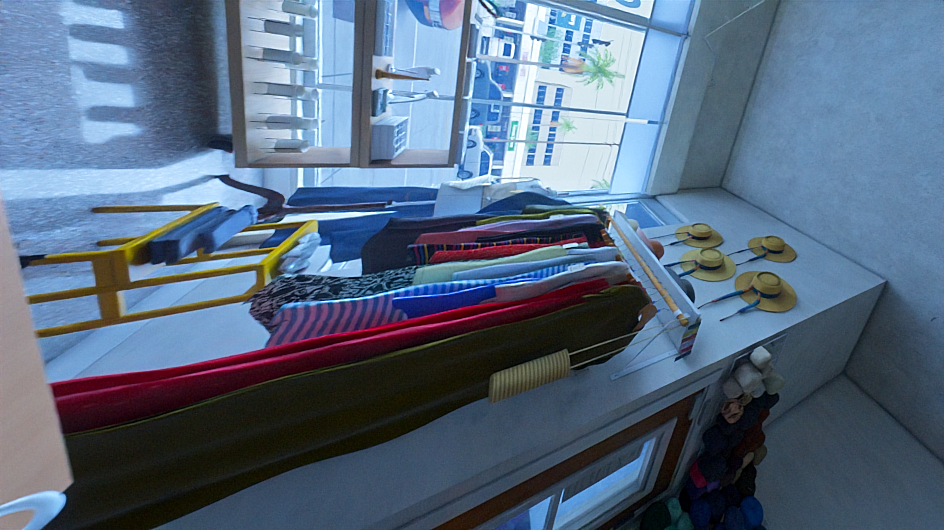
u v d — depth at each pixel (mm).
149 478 633
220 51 1411
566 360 969
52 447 301
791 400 2045
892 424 2096
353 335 813
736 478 1581
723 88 3469
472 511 901
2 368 261
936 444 1939
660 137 3193
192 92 1306
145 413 628
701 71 3088
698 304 1693
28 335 274
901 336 2157
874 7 2573
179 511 678
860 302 2117
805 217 2894
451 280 1088
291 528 716
